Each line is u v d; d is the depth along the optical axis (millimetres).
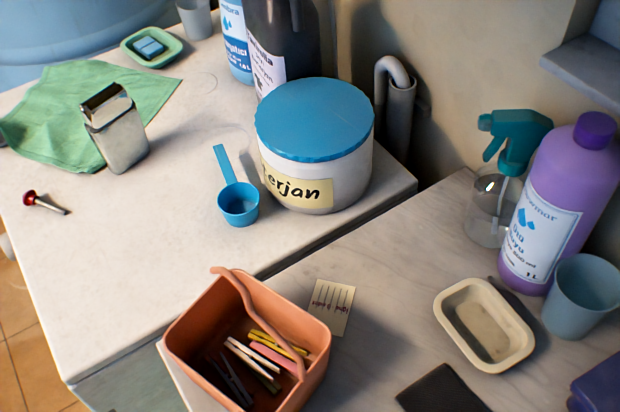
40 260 771
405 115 834
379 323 672
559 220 565
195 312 614
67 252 777
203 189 835
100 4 1095
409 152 951
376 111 898
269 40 755
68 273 755
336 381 631
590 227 579
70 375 666
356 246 743
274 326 667
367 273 716
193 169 862
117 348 683
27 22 1065
